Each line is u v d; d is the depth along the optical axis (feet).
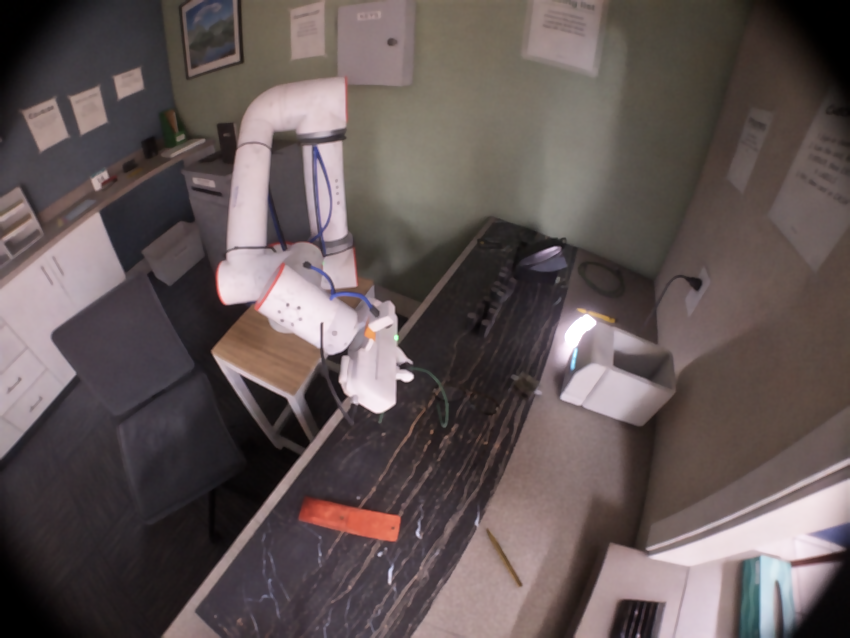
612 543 1.406
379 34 2.883
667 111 2.230
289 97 1.800
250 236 1.728
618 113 2.569
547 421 2.233
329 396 5.041
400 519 1.740
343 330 1.602
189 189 4.584
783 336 0.914
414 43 3.029
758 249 1.270
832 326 0.594
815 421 0.574
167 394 3.109
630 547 1.366
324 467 1.941
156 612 2.161
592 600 1.168
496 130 3.423
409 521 1.734
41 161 3.062
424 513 1.773
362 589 1.409
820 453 0.485
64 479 2.993
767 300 1.113
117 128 4.431
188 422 2.886
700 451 1.369
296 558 1.497
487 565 1.539
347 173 4.849
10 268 2.528
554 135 3.127
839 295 0.575
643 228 3.223
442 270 5.221
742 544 0.800
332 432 2.119
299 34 3.407
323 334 1.567
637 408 2.037
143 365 2.785
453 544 1.636
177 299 6.363
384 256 5.628
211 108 5.134
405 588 1.431
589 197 3.383
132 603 2.118
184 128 5.945
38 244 3.007
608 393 2.083
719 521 0.862
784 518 0.582
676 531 1.143
